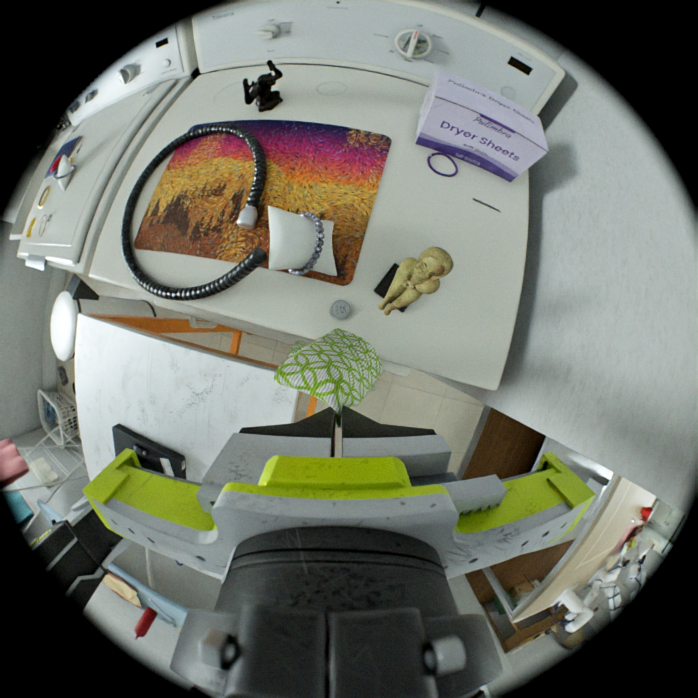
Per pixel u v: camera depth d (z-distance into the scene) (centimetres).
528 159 21.7
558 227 26.8
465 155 26.6
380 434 9.2
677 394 7.3
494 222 29.1
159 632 34.3
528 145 19.1
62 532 6.6
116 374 25.5
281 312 29.2
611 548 61.4
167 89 22.4
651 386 10.7
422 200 28.6
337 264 28.8
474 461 130.6
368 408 124.6
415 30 13.8
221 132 25.1
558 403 23.4
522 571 149.2
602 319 18.4
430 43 16.1
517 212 29.1
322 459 5.6
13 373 59.8
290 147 26.9
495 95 17.1
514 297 30.2
